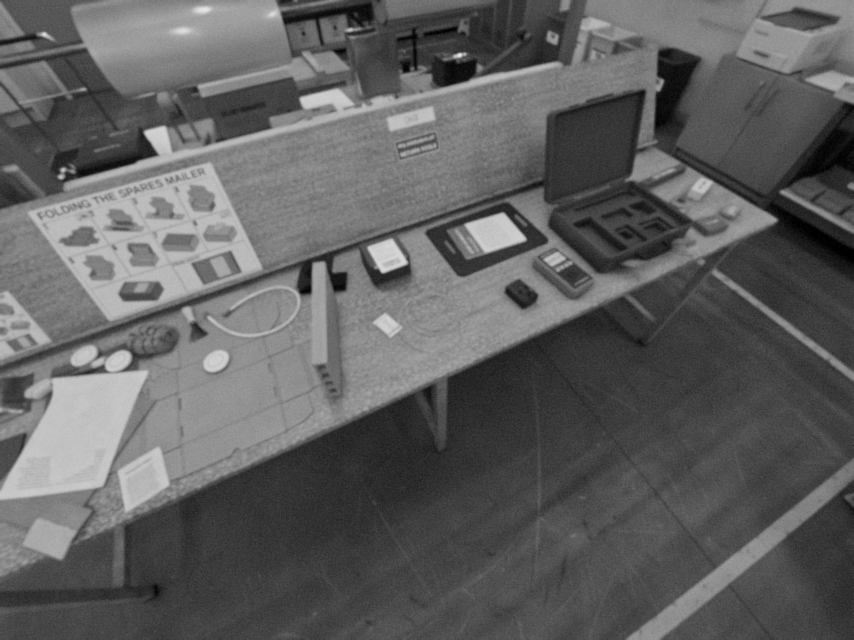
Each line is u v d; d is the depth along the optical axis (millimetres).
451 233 1122
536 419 1583
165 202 882
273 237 1008
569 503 1379
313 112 1344
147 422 786
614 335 1834
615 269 1021
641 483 1412
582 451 1494
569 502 1381
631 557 1267
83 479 714
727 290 1989
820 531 1289
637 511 1354
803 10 2074
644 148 1402
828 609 1155
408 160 1070
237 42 895
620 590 1212
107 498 696
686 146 2697
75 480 714
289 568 1281
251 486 1452
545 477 1439
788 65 2026
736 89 2277
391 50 1525
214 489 1449
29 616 1210
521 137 1180
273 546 1324
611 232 1051
